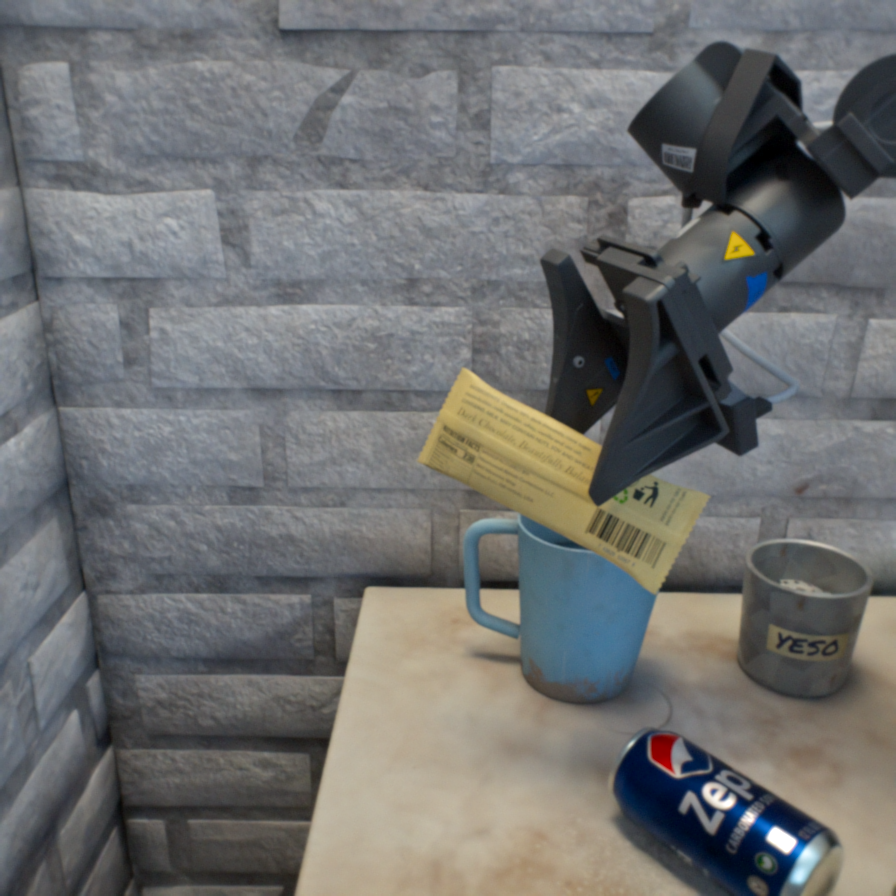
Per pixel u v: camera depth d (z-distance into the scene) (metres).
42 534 0.753
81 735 0.835
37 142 0.687
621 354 0.518
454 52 0.657
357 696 0.652
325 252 0.713
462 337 0.735
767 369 0.549
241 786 0.916
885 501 0.782
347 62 0.662
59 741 0.789
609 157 0.680
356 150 0.684
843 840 0.526
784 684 0.653
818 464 0.768
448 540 0.808
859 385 0.741
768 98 0.455
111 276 0.725
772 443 0.762
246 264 0.719
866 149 0.421
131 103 0.677
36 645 0.749
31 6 0.653
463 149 0.682
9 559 0.703
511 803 0.552
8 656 0.704
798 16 0.642
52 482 0.765
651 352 0.426
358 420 0.764
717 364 0.462
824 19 0.642
